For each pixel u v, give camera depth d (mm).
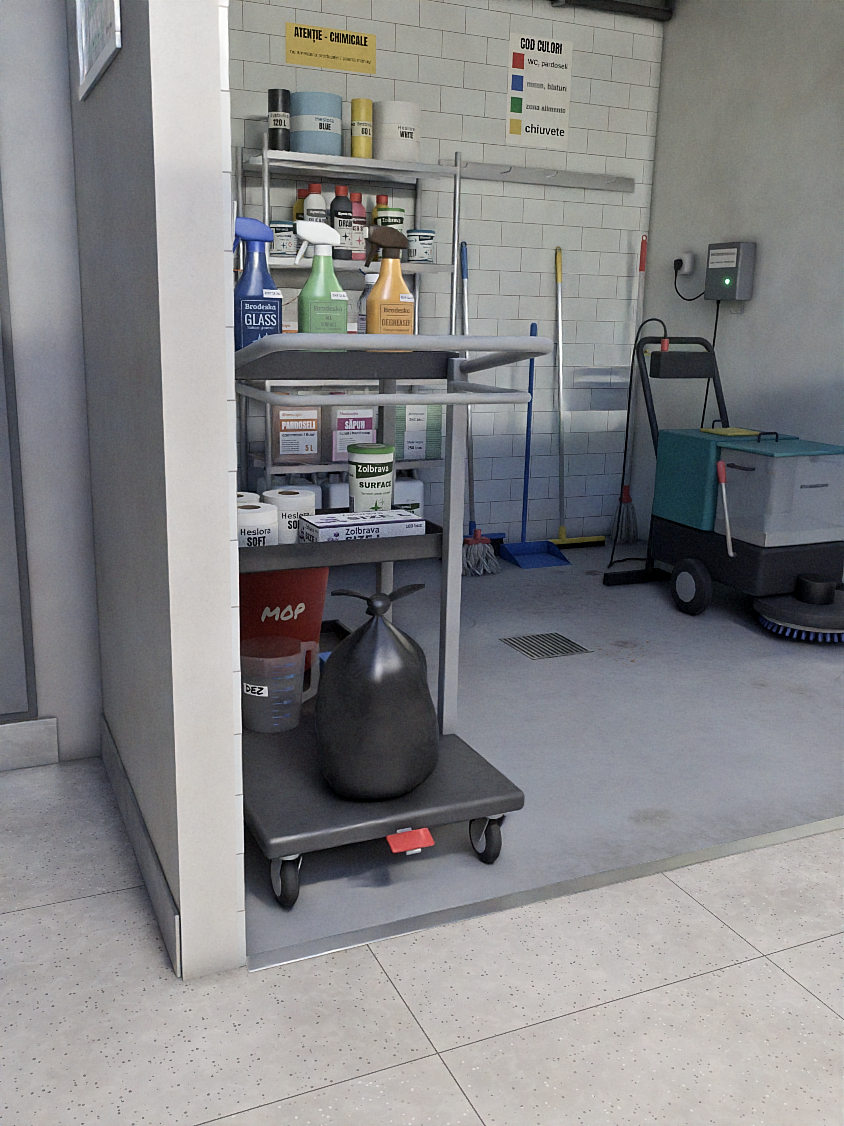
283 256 3647
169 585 1457
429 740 1876
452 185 4208
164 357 1384
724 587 4042
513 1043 1490
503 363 1841
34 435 2181
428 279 4257
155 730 1674
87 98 1841
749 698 2868
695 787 2317
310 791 1895
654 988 1620
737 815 2191
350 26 3898
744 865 1992
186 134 1332
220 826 1575
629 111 4465
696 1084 1420
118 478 1846
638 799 2252
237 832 1590
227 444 1446
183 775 1531
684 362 3912
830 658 3226
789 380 3926
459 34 4078
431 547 2088
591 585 4020
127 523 1786
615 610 3688
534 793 2267
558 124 4340
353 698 1804
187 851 1562
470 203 4258
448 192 4208
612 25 4341
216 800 1563
